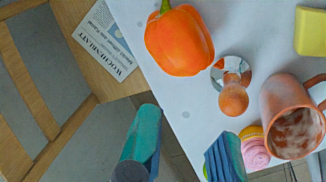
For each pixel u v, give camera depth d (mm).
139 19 327
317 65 303
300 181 1358
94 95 758
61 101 812
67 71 885
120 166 97
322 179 393
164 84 367
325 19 243
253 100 350
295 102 243
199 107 373
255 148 331
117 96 749
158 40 266
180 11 251
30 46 737
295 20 278
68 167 743
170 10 253
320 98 324
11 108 607
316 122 270
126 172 95
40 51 777
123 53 671
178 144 1381
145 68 360
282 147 290
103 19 634
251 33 306
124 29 338
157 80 366
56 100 791
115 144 1023
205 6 302
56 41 868
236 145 139
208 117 379
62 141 588
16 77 500
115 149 1011
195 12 266
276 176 1369
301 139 288
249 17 297
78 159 798
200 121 385
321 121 252
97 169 868
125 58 677
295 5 274
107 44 667
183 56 262
